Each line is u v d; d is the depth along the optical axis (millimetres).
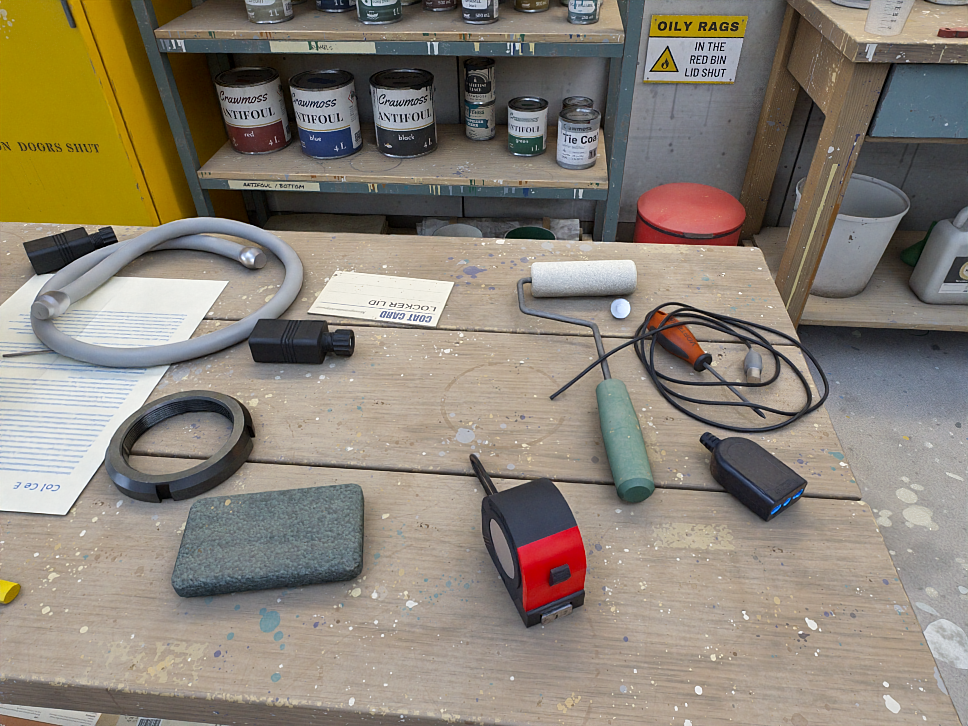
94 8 1548
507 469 495
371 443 517
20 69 1583
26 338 624
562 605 401
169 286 687
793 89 1882
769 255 2074
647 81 1986
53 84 1599
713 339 610
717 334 614
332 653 390
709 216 1771
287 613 410
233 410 523
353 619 406
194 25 1663
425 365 587
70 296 635
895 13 1322
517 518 381
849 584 419
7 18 1511
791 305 1763
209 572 411
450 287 675
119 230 781
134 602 417
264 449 514
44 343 599
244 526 437
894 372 1936
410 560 437
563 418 534
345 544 425
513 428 527
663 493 476
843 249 1784
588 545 444
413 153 1907
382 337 619
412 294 667
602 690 372
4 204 1827
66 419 540
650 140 2102
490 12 1616
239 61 2065
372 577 428
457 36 1579
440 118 2120
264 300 667
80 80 1587
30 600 420
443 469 497
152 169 1806
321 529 434
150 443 520
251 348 580
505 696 370
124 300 669
